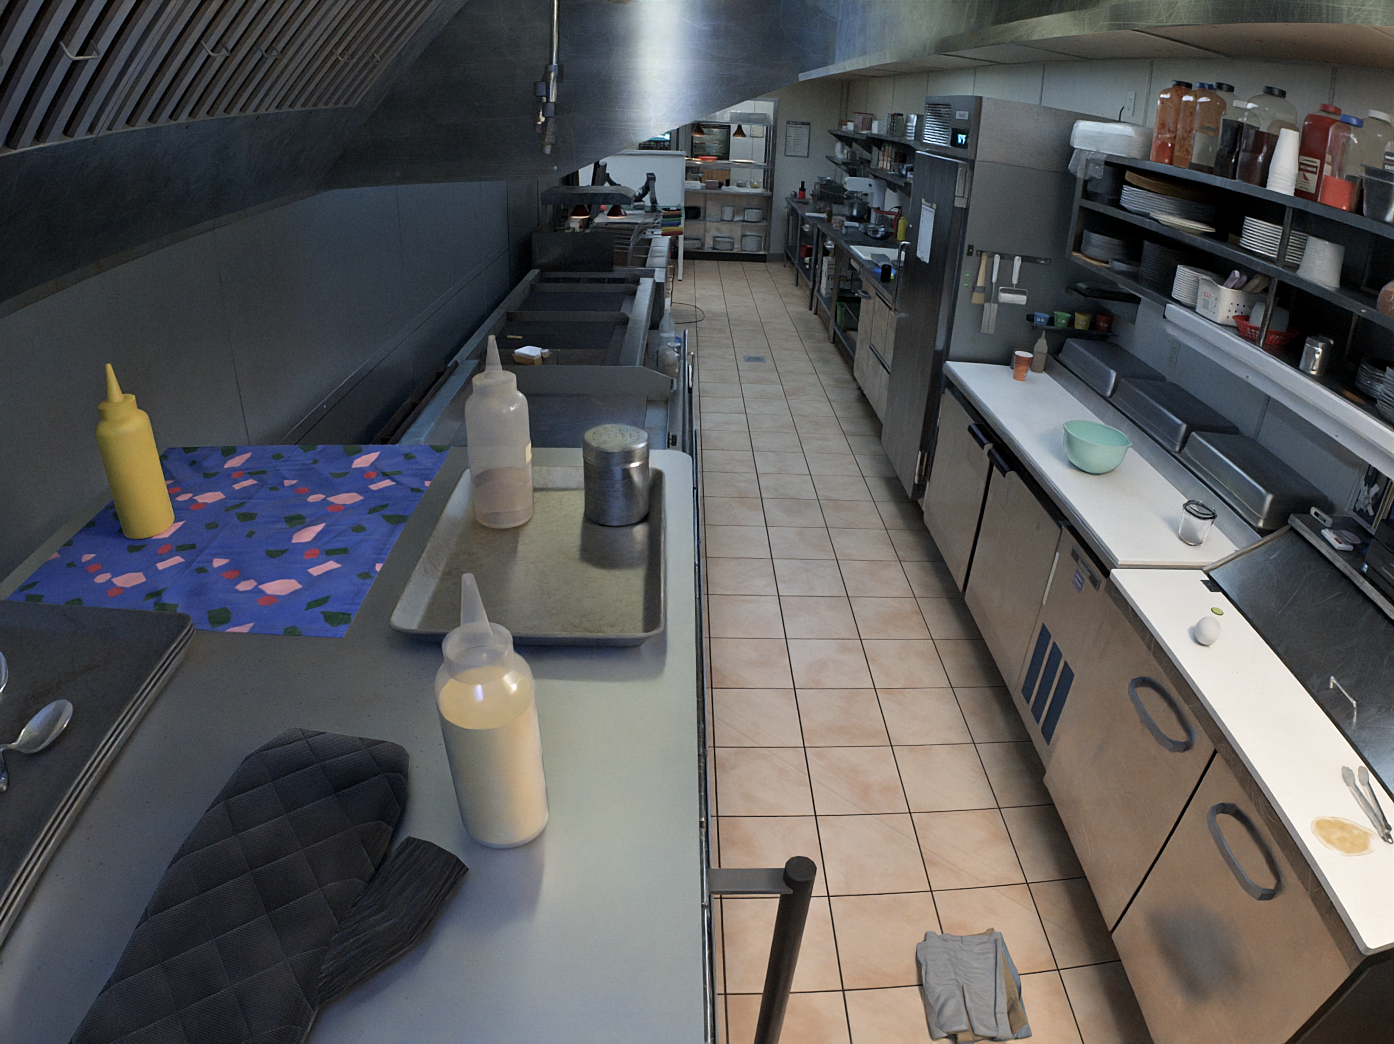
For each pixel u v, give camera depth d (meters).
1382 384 1.575
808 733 2.736
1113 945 1.968
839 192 8.380
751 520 4.042
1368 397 1.620
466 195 3.429
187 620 0.624
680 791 0.551
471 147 1.890
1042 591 2.505
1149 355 3.151
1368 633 1.545
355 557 0.792
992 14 0.826
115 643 0.621
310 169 1.753
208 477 0.940
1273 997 1.186
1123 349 3.248
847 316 6.413
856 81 8.755
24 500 0.964
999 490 2.889
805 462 4.681
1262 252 1.897
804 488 4.383
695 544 2.582
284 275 1.806
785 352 6.586
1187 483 2.391
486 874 0.478
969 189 3.163
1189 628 1.746
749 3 1.737
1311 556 1.812
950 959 1.927
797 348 6.709
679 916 0.461
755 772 2.568
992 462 2.867
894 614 3.378
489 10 1.717
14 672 0.568
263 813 0.463
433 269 3.046
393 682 0.632
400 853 0.459
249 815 0.460
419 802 0.525
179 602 0.702
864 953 1.985
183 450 1.005
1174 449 2.508
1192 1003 1.440
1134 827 1.799
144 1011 0.329
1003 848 2.296
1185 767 1.611
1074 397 3.190
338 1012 0.381
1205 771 1.546
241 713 0.582
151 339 1.281
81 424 1.097
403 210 2.629
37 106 0.646
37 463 0.991
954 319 3.446
